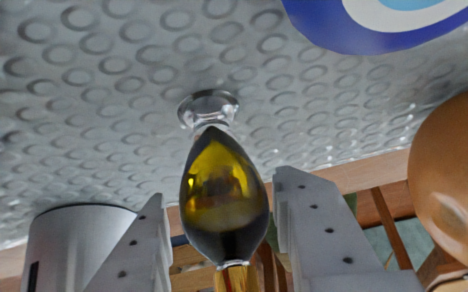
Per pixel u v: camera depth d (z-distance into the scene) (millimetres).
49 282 143
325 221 89
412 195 136
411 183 134
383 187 2459
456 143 112
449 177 113
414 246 2835
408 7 85
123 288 76
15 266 221
